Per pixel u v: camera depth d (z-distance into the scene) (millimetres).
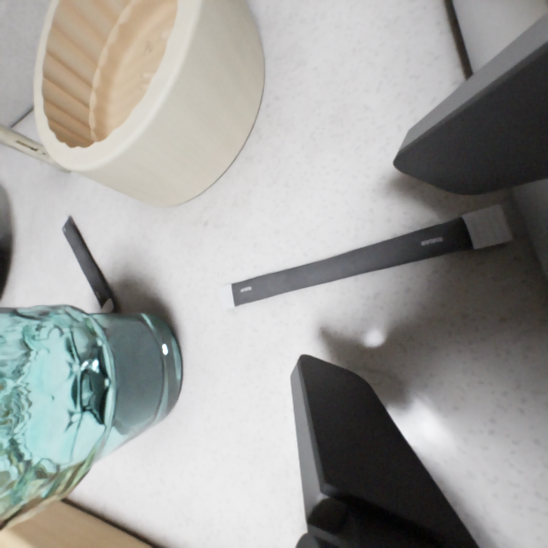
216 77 96
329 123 105
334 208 100
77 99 146
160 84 88
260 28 128
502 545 70
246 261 117
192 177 121
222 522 108
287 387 101
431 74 89
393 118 93
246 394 109
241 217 121
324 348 96
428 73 90
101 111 156
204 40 88
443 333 79
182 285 135
